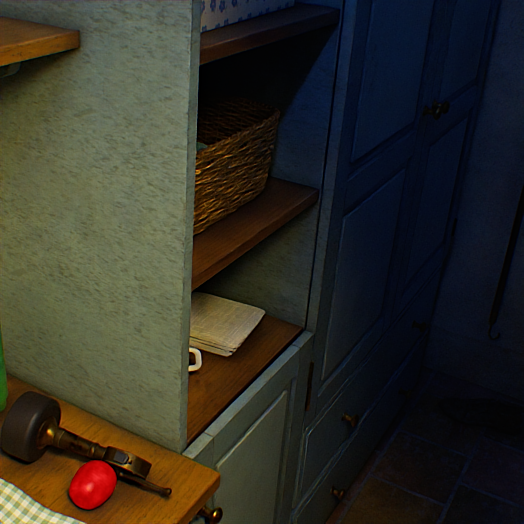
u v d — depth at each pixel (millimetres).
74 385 1253
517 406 2782
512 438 2619
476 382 2880
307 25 1147
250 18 1103
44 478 1116
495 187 2550
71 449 1113
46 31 942
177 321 1076
